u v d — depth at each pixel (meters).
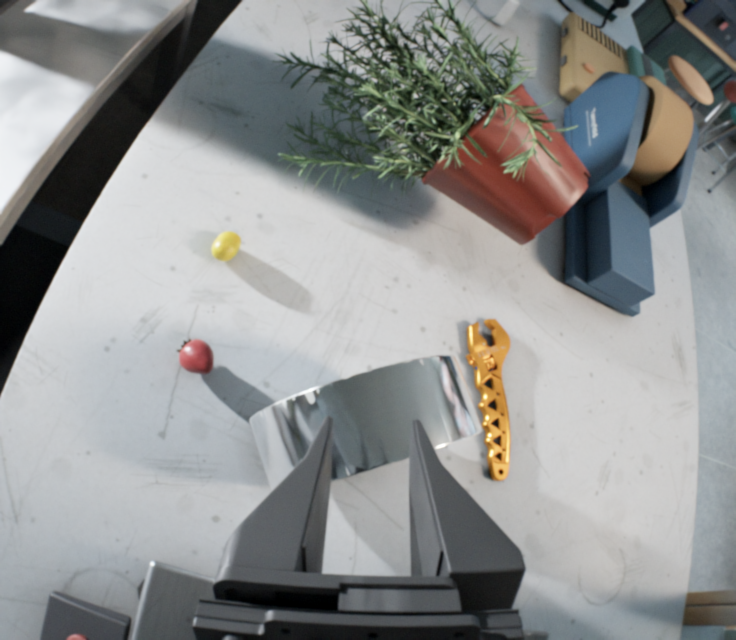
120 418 0.343
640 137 0.533
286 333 0.413
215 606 0.122
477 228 0.530
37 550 0.288
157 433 0.350
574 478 0.473
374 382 0.281
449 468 0.427
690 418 0.571
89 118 0.455
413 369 0.290
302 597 0.127
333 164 0.441
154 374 0.363
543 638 0.354
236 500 0.355
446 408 0.293
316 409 0.280
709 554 1.769
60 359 0.338
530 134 0.377
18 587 0.272
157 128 0.430
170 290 0.388
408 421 0.279
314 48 0.538
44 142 0.393
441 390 0.296
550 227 0.576
